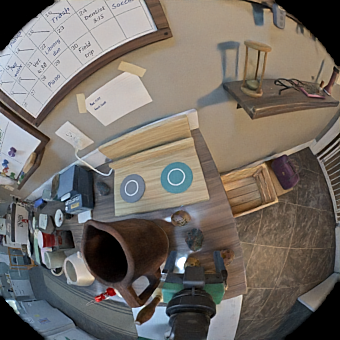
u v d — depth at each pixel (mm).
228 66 194
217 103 304
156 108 295
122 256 234
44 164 352
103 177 418
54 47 73
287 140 587
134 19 85
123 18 78
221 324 188
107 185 399
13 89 77
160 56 170
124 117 298
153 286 157
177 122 281
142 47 146
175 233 283
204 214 280
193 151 328
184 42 145
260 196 844
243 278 187
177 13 85
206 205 286
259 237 735
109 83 199
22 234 468
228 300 238
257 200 843
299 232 581
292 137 556
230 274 203
